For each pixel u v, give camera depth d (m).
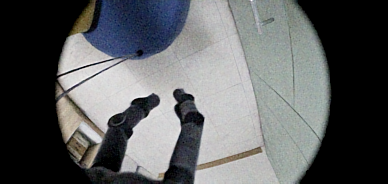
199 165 1.276
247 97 0.840
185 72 0.744
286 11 0.201
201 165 1.267
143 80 0.771
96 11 0.389
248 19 0.380
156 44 0.494
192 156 0.100
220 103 0.866
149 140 1.075
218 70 0.738
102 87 0.794
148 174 1.352
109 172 0.086
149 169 1.359
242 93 0.823
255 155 1.101
